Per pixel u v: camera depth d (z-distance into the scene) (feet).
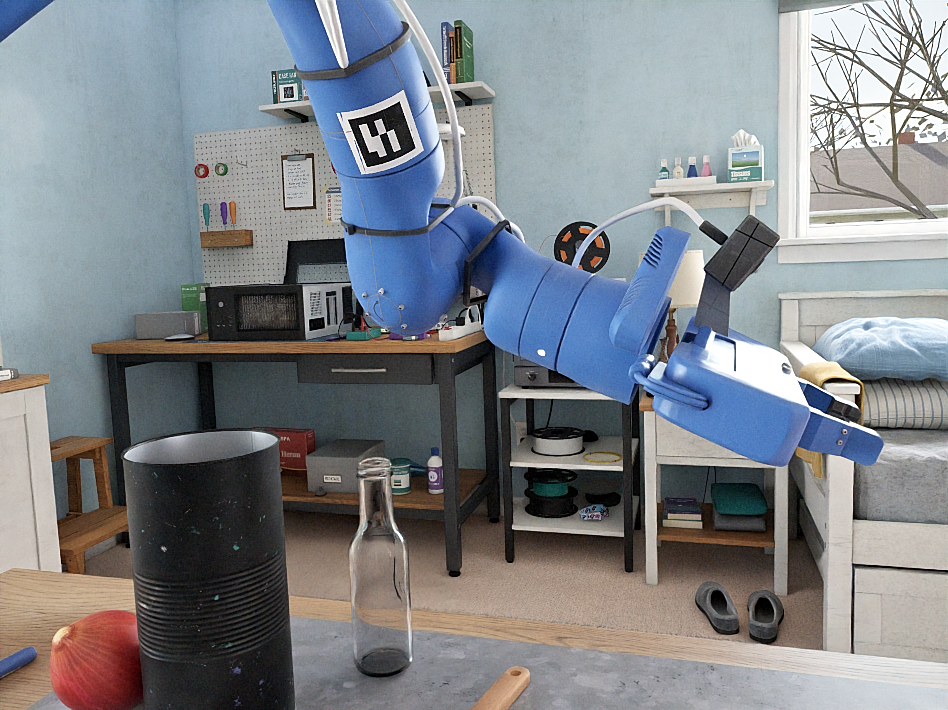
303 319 8.722
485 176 10.008
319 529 10.232
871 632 6.086
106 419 9.822
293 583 8.489
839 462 5.993
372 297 1.656
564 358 1.575
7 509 6.723
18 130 8.559
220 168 11.144
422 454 10.790
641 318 1.361
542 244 9.965
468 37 9.632
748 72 9.026
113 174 9.968
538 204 9.923
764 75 8.980
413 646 2.054
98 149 9.717
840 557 6.068
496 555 9.085
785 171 8.979
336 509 9.259
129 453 1.657
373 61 1.340
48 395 8.937
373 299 1.657
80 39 9.440
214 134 11.111
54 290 9.030
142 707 1.811
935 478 5.923
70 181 9.274
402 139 1.441
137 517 1.549
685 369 1.294
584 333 1.533
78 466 8.904
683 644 2.018
